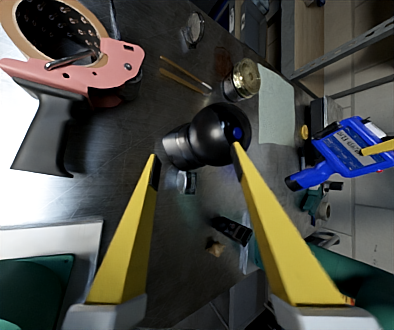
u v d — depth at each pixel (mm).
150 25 258
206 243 330
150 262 257
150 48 258
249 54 422
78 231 191
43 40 176
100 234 205
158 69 266
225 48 366
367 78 733
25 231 164
